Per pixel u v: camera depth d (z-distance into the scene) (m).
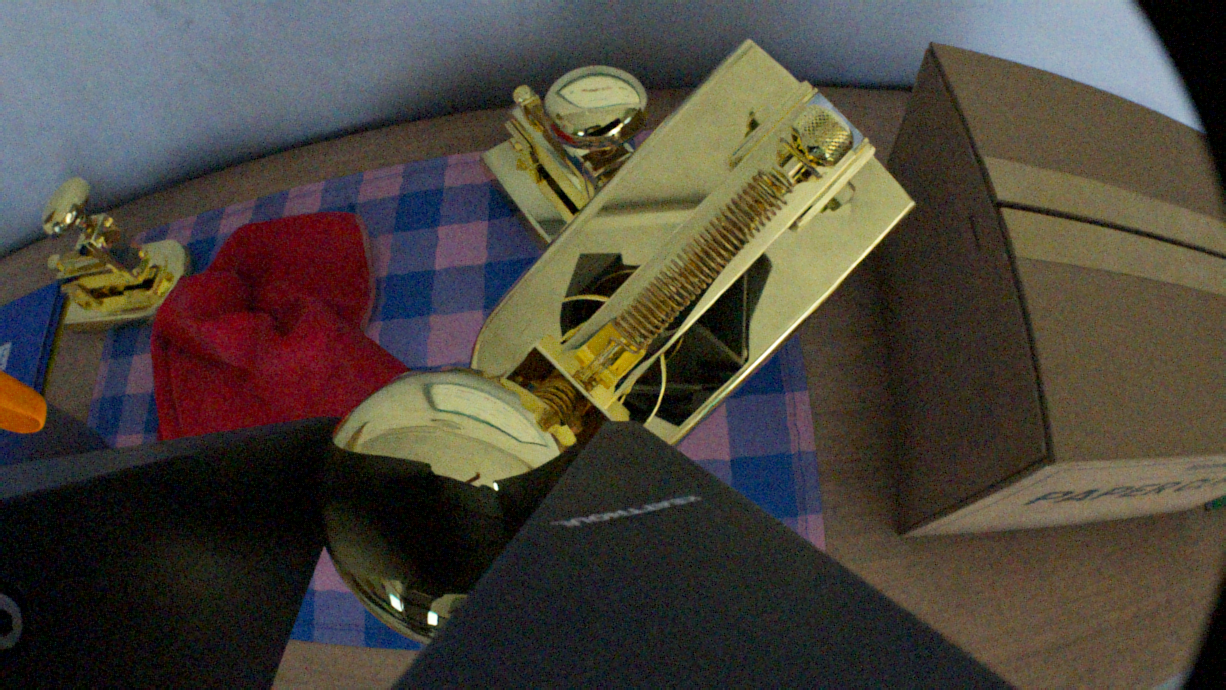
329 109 0.441
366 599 0.093
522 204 0.375
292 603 0.091
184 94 0.395
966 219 0.213
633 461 0.067
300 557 0.094
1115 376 0.154
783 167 0.126
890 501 0.295
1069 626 0.245
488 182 0.406
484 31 0.383
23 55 0.297
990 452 0.195
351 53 0.390
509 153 0.393
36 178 0.436
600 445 0.078
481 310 0.371
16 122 0.360
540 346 0.124
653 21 0.376
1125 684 0.219
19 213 0.477
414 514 0.084
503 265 0.380
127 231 0.468
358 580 0.091
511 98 0.447
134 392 0.396
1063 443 0.151
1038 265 0.173
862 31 0.363
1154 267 0.163
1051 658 0.242
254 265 0.401
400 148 0.435
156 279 0.407
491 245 0.387
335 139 0.453
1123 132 0.189
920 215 0.264
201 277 0.358
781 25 0.370
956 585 0.272
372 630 0.311
